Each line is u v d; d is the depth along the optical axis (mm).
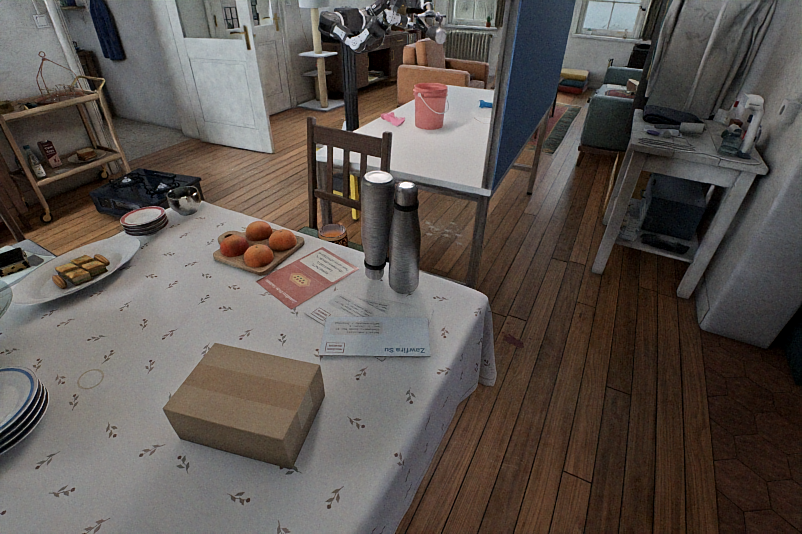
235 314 878
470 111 2370
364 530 541
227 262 1024
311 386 635
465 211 2855
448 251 2437
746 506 1238
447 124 2149
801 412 1522
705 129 2035
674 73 2231
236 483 583
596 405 1561
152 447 623
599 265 2234
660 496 1273
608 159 3746
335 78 5134
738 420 1499
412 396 712
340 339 815
